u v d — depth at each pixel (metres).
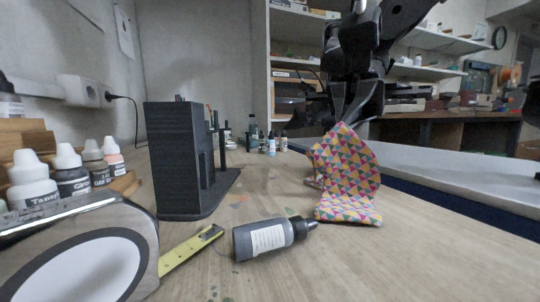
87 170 0.207
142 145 0.769
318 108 0.473
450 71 1.607
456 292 0.106
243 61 1.169
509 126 1.360
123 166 0.261
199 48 1.069
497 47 2.142
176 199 0.184
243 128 1.238
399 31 0.255
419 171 0.282
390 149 0.483
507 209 0.186
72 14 0.496
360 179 0.220
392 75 1.658
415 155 0.402
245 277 0.118
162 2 0.972
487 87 2.230
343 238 0.155
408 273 0.119
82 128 0.504
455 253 0.136
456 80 2.017
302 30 1.086
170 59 1.026
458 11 1.847
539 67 2.728
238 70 1.167
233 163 0.428
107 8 0.674
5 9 0.331
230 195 0.246
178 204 0.184
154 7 0.963
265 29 0.868
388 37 0.257
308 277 0.117
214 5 1.062
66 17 0.474
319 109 0.473
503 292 0.105
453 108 1.080
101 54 0.617
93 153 0.209
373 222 0.166
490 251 0.137
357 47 0.232
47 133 0.236
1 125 0.191
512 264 0.125
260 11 0.929
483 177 0.250
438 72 1.596
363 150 0.203
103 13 0.645
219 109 1.163
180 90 1.067
